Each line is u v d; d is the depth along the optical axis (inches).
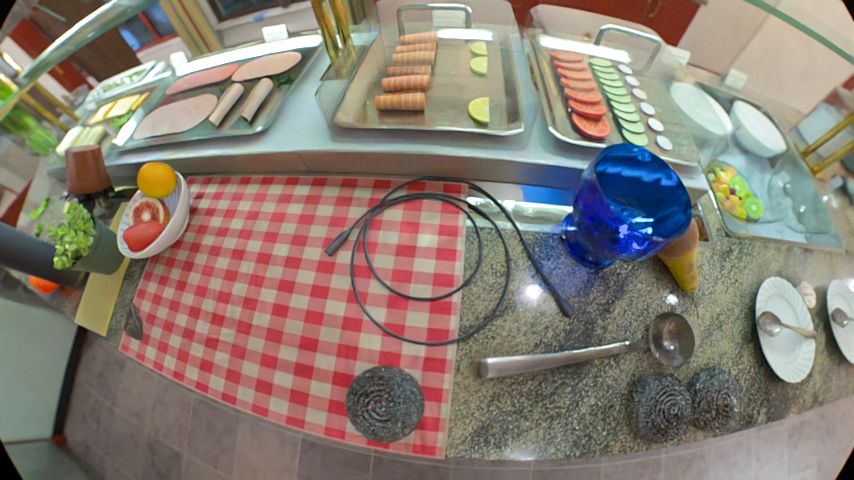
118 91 23.20
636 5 49.05
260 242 13.71
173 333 11.53
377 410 8.93
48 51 8.75
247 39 92.75
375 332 11.52
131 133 17.34
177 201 14.87
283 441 36.80
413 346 11.20
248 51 19.89
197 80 19.01
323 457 35.80
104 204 15.87
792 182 16.23
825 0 26.39
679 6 44.86
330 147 13.77
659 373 9.25
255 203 14.88
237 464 34.39
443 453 9.19
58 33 30.54
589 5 53.13
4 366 22.20
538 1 55.67
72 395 36.65
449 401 10.13
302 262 13.10
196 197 15.52
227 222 14.43
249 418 38.33
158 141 16.00
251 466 34.43
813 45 34.84
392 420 8.88
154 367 10.64
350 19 82.23
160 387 39.83
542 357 10.07
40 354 30.77
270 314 11.98
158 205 13.06
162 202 13.34
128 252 11.95
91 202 14.94
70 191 13.05
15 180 51.40
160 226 12.45
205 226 14.42
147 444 34.17
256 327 11.71
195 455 34.39
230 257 13.41
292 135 14.46
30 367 27.83
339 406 10.15
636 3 48.58
